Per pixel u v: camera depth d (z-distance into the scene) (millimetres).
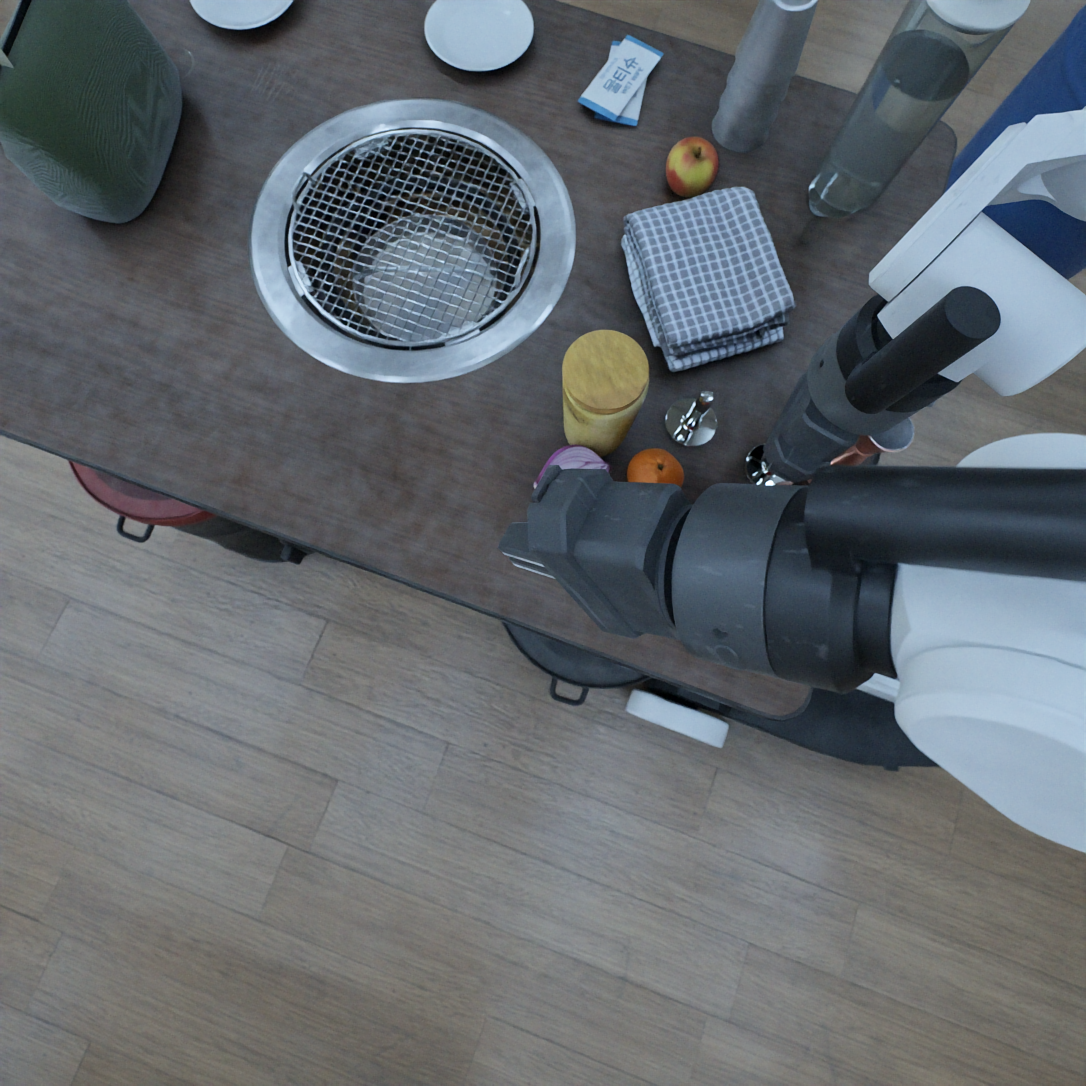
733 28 1696
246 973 1203
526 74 776
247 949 1211
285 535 650
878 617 223
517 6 780
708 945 1227
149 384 681
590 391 548
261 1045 1178
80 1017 1183
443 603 1356
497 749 1296
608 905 1239
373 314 829
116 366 685
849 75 1670
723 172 751
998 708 180
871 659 233
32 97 581
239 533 1112
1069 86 969
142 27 667
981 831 1280
